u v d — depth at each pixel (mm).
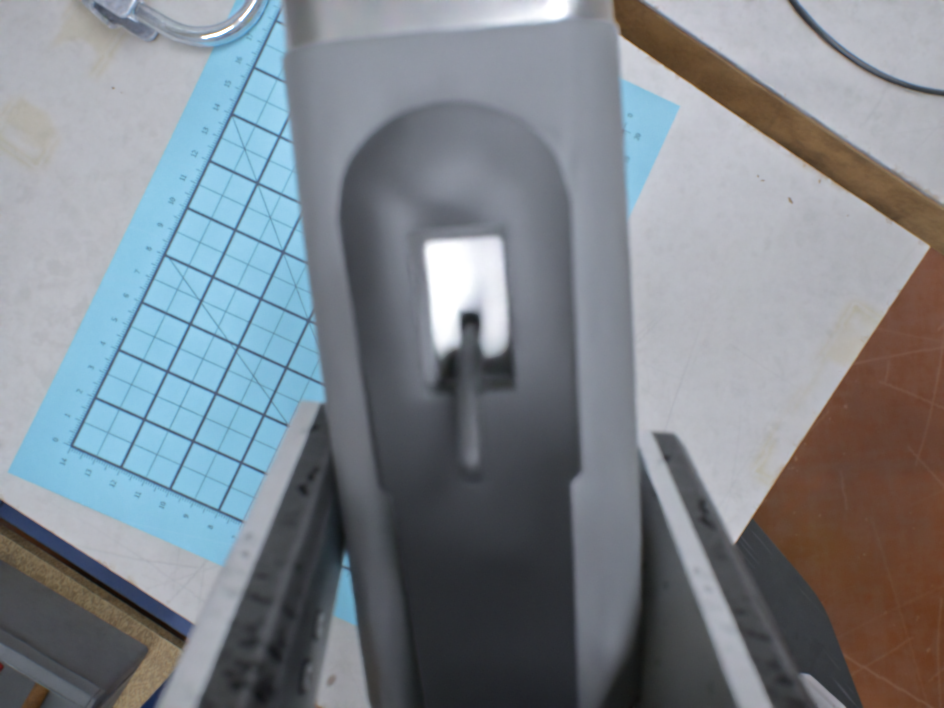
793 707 62
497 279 74
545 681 76
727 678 64
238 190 320
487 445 66
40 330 318
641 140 326
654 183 329
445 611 73
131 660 933
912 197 343
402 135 57
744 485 328
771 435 328
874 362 1198
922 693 1190
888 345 1199
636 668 87
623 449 79
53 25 321
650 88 330
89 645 913
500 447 66
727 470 327
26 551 978
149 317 317
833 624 1187
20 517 1000
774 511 1187
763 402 329
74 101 320
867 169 344
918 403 1199
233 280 319
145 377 316
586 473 78
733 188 330
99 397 316
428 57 68
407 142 57
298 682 71
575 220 71
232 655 61
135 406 316
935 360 1202
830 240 331
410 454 67
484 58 68
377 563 81
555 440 66
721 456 327
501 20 68
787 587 1014
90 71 321
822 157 357
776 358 329
